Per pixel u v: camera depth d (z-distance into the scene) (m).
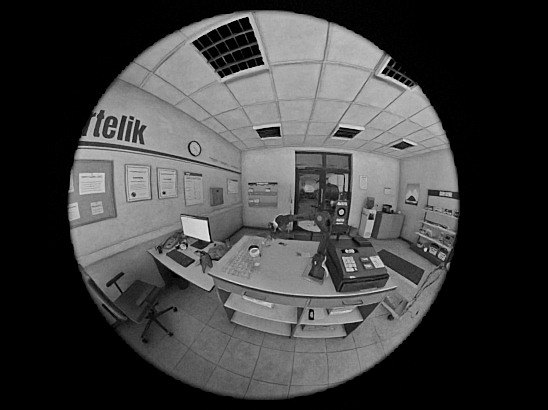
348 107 1.010
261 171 3.406
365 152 2.409
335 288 0.440
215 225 2.359
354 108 0.983
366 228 2.487
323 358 0.341
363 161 2.488
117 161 0.504
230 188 2.937
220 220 2.554
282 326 0.707
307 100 1.092
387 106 0.636
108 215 0.458
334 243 0.643
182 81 0.606
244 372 0.282
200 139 1.666
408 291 0.542
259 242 1.064
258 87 0.922
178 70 0.446
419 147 0.945
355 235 2.663
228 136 2.297
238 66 0.567
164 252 0.928
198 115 1.333
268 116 1.576
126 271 0.555
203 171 1.888
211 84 0.774
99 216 0.363
